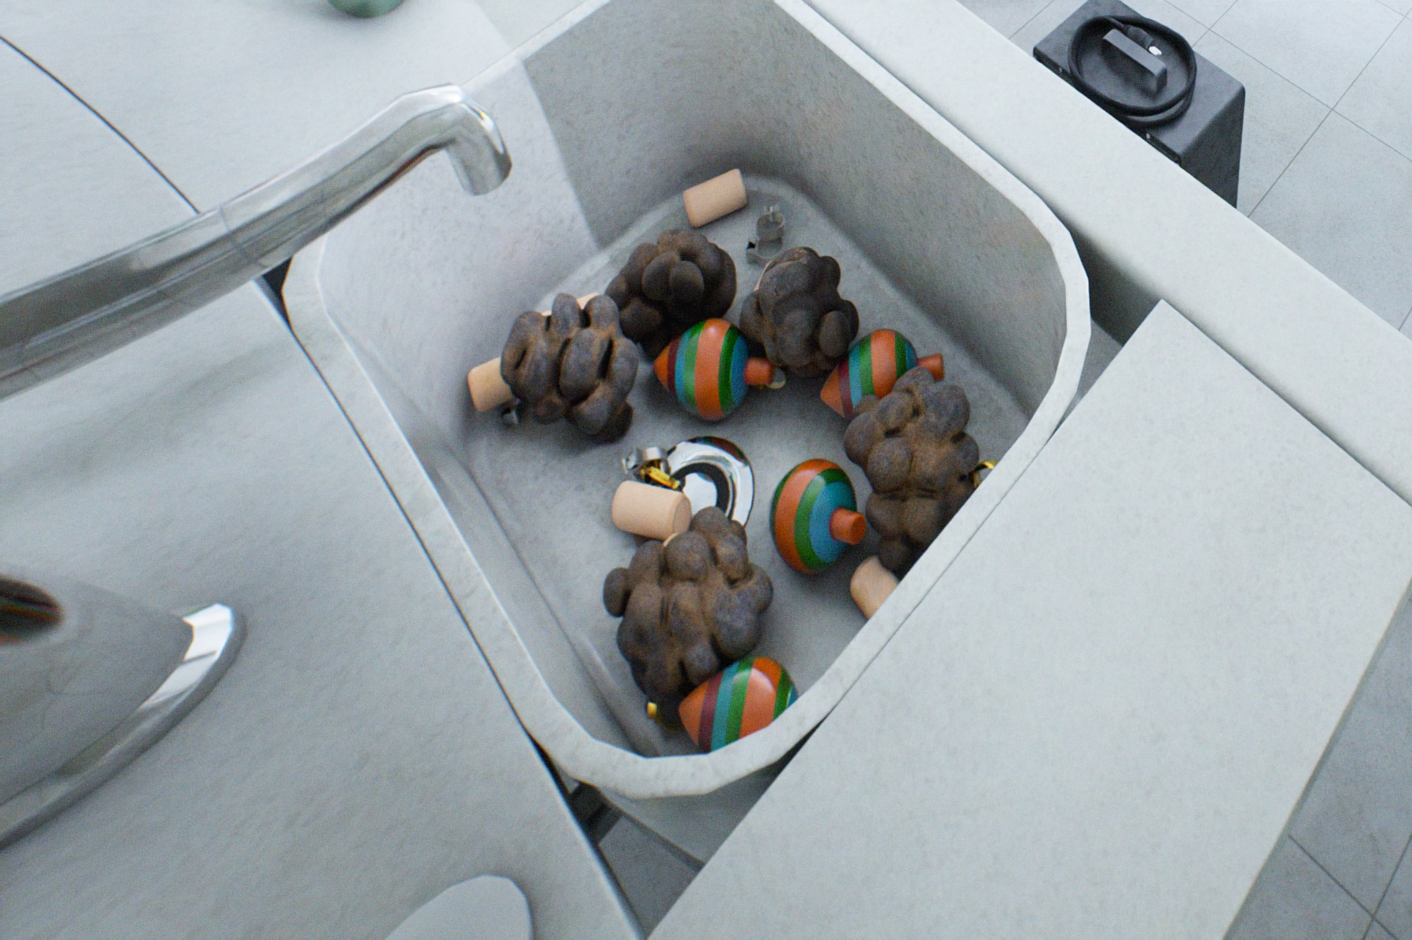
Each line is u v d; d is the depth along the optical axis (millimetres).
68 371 333
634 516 553
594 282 677
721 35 685
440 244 587
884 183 640
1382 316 1606
